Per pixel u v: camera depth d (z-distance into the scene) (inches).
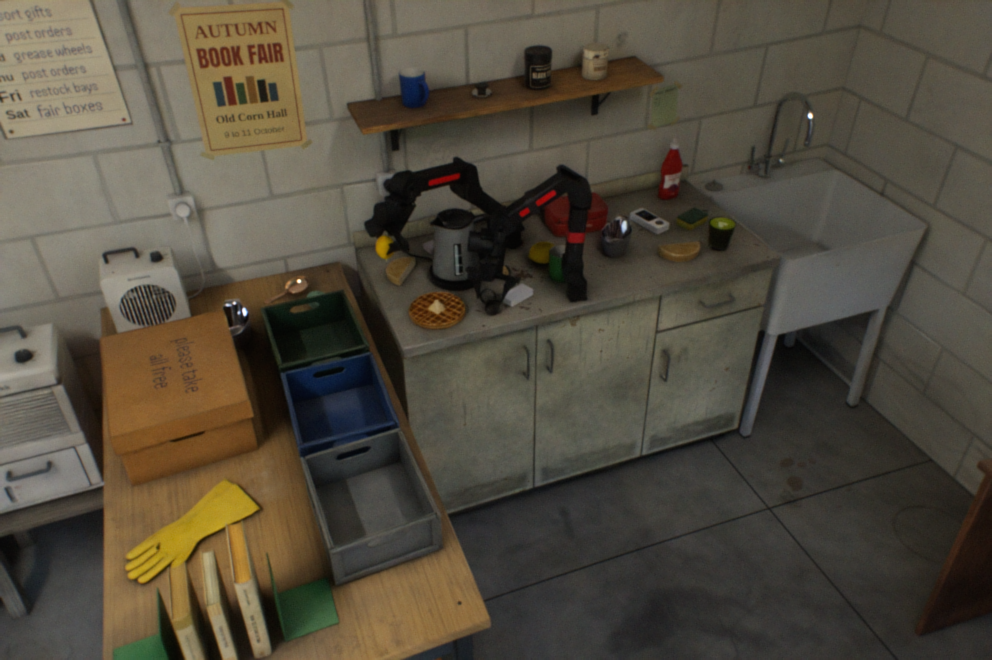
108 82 94.63
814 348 151.11
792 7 120.35
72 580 117.53
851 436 135.87
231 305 102.68
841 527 121.92
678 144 120.05
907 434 135.34
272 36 97.68
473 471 116.00
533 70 105.51
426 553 76.92
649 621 110.26
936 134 117.88
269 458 87.03
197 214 106.47
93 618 112.87
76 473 105.92
